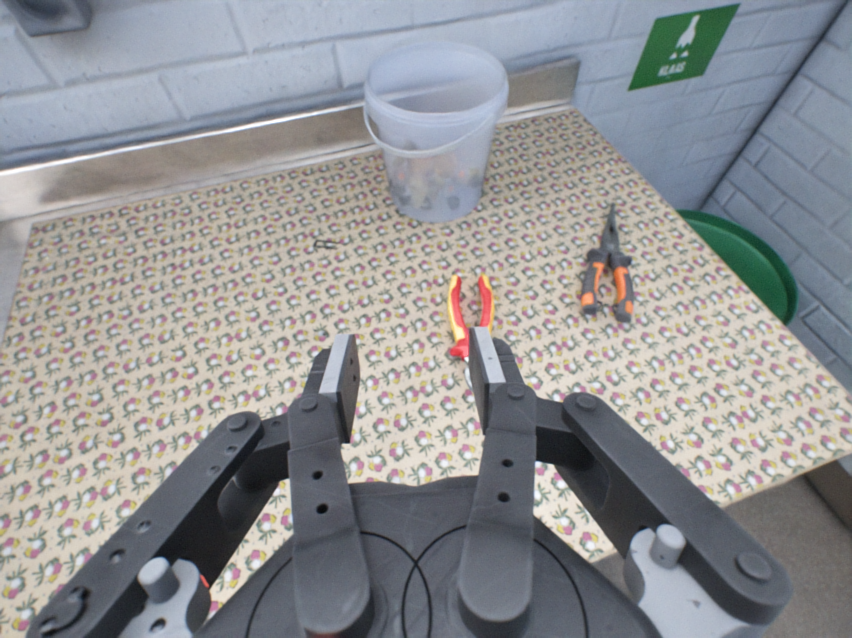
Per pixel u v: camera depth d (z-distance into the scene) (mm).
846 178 985
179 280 607
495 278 603
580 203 687
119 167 668
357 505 91
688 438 474
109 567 80
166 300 588
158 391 512
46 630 69
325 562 71
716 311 568
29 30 492
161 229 664
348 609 65
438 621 70
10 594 399
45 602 396
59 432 485
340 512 83
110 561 81
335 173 735
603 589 74
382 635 69
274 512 436
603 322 561
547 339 547
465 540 74
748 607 72
